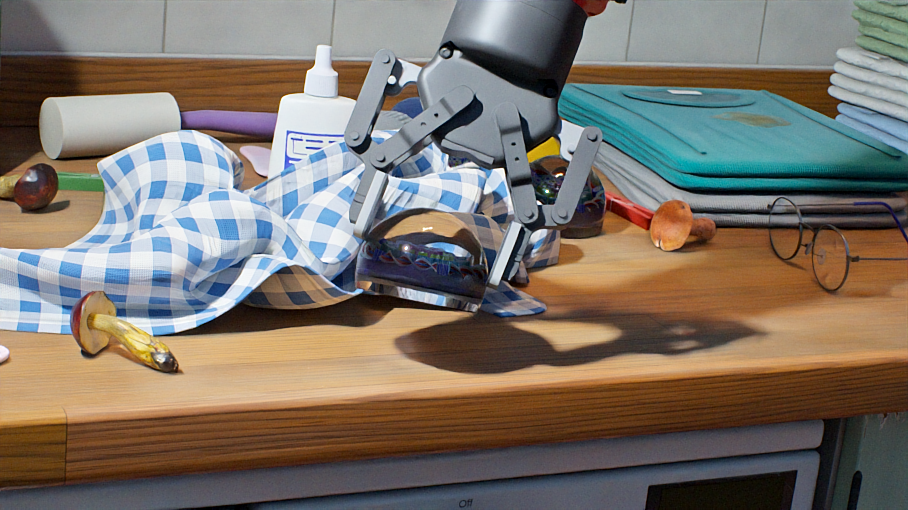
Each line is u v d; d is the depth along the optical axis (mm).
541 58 927
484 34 924
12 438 831
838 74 1605
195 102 1444
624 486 1047
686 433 1060
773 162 1319
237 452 885
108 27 1404
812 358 1036
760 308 1122
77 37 1396
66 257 961
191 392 885
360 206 939
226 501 938
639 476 1050
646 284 1148
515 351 995
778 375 1019
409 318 1032
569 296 1106
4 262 960
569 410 964
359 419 909
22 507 889
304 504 960
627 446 1041
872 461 1106
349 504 970
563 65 941
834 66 1605
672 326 1068
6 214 1153
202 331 974
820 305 1142
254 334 978
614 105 1460
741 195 1317
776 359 1028
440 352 981
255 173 1323
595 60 1604
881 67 1545
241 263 1006
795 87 1696
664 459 1056
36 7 1375
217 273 1010
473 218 1049
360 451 915
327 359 952
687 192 1308
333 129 1192
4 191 1173
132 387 884
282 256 1007
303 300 995
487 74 946
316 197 1040
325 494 964
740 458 1085
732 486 1082
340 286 1030
